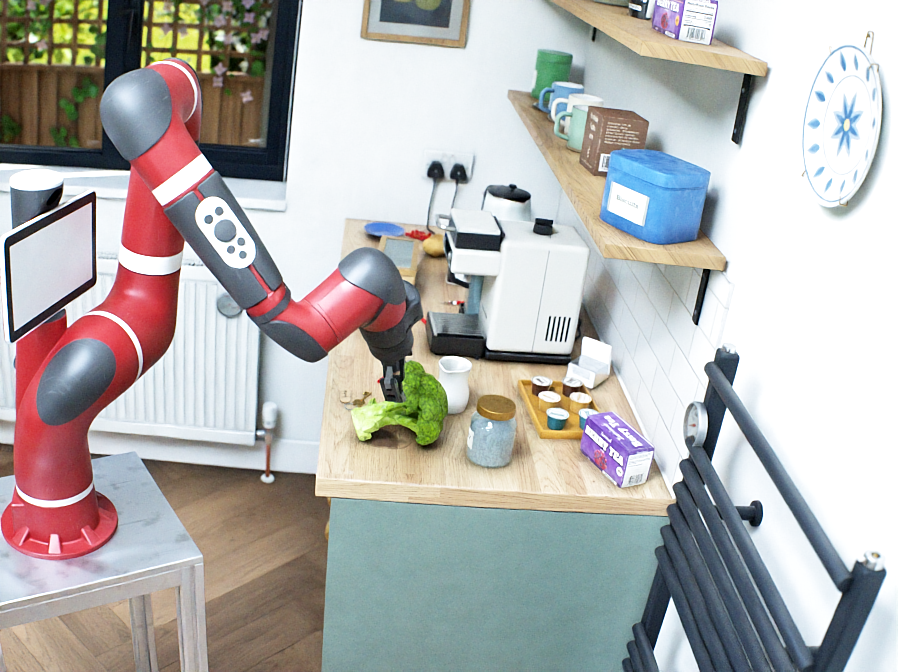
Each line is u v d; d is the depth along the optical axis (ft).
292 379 10.267
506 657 6.104
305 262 9.726
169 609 8.331
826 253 4.087
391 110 9.152
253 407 9.982
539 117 7.931
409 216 9.626
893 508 3.363
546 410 6.386
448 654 6.047
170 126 4.082
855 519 3.634
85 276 4.745
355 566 5.675
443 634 5.968
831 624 3.168
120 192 9.128
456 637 5.988
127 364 4.626
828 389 3.978
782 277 4.528
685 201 5.162
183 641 5.259
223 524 9.631
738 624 3.839
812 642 3.844
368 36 8.755
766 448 3.818
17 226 4.215
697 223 5.313
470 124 9.284
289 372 10.229
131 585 4.840
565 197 9.398
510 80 9.133
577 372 6.885
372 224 9.277
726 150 5.358
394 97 9.100
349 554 5.633
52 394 4.407
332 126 9.162
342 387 6.376
